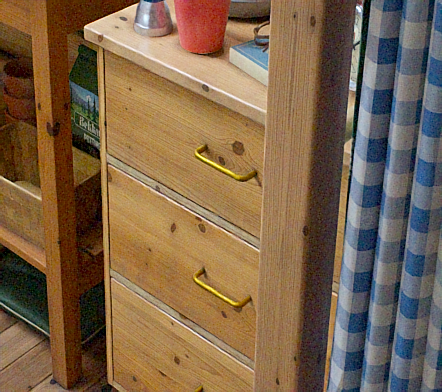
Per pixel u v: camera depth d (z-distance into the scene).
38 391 2.094
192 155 1.646
